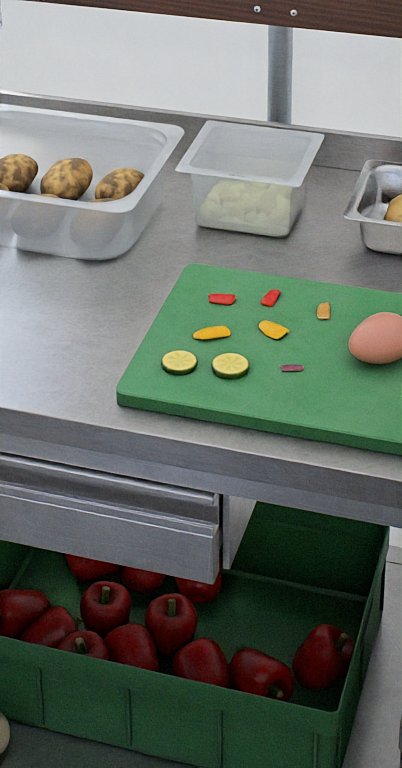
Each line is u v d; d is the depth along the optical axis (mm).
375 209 2171
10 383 1833
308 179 2276
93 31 2467
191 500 1773
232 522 1831
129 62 2470
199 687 2100
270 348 1851
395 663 2343
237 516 1854
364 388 1774
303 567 2464
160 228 2156
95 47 2478
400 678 2316
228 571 2519
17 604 2360
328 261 2066
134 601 2466
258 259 2075
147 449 1750
